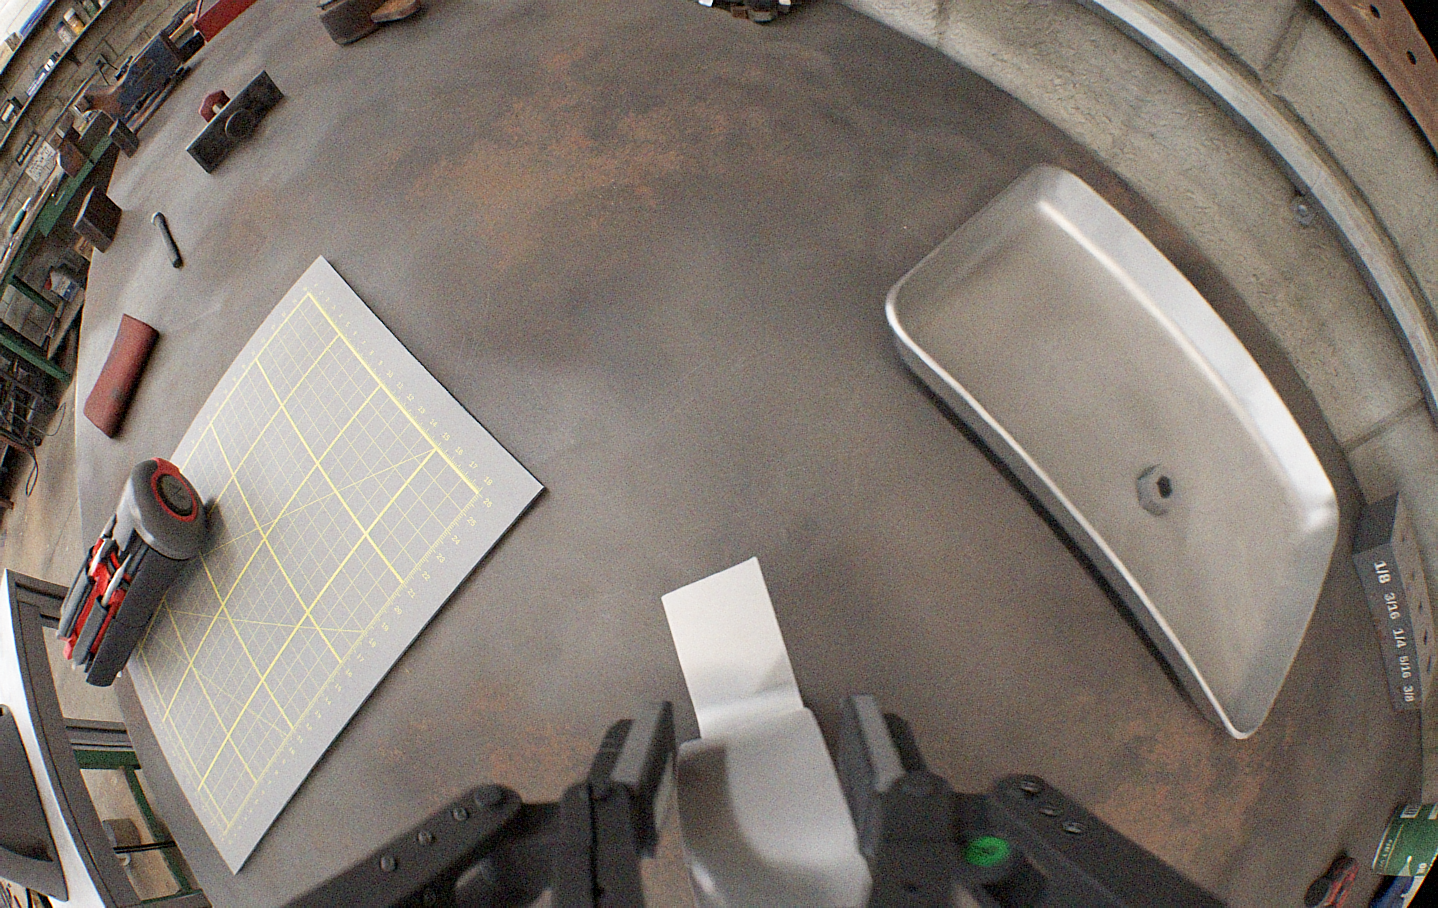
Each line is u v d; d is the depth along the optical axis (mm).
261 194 329
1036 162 248
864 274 236
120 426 285
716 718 189
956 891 156
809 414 220
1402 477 125
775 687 191
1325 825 100
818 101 274
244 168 352
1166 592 166
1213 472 175
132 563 192
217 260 314
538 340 245
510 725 197
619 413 230
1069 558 190
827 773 113
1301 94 95
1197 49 136
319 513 229
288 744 198
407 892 59
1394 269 89
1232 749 146
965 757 174
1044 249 215
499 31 344
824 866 96
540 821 88
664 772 115
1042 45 234
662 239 253
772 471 215
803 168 259
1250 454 173
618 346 239
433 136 307
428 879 63
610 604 208
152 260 346
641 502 218
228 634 217
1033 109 281
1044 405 195
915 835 72
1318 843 96
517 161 285
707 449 221
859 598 197
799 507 210
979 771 171
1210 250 228
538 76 312
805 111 272
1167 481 172
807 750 122
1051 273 212
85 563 184
